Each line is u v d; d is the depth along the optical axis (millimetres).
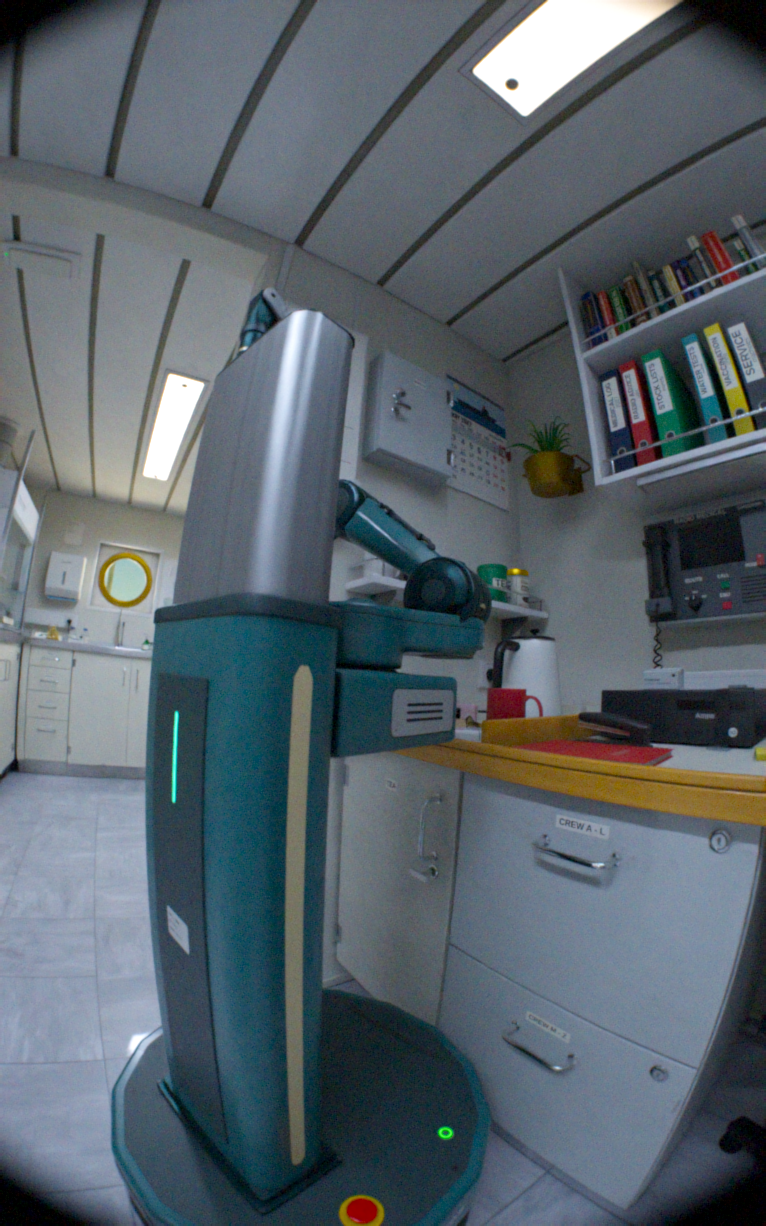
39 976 668
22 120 473
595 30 355
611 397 947
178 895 325
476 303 1300
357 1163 269
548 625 1348
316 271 1112
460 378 1418
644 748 568
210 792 305
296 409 357
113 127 588
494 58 471
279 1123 241
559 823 522
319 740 335
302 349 367
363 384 1088
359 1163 269
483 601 568
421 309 1337
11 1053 416
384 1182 242
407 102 622
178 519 3534
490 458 1438
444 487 1302
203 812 309
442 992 629
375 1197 221
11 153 558
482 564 1263
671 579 928
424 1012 640
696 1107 328
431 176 821
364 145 747
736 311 695
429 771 755
